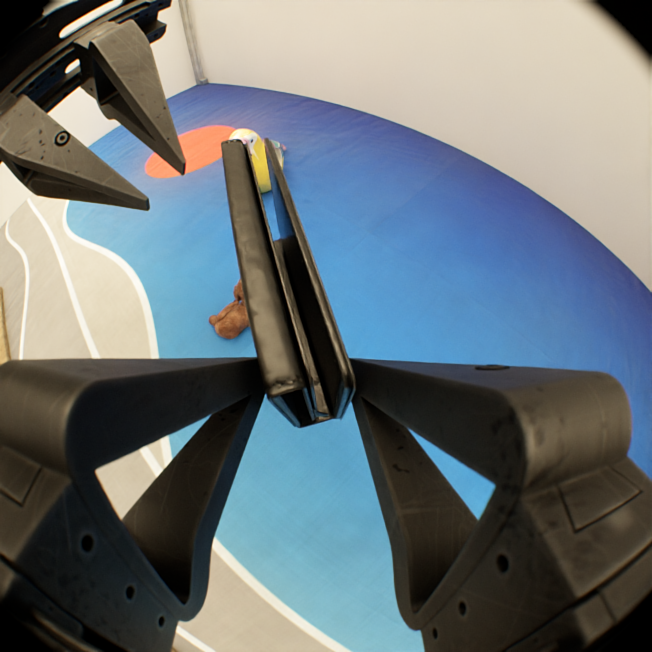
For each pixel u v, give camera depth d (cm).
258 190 9.0
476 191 35.3
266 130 44.1
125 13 6.0
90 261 32.0
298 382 6.6
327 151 39.7
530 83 23.9
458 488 19.7
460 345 25.2
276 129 44.1
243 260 7.8
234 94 56.0
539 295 27.5
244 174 9.3
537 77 22.4
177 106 56.5
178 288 29.0
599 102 18.1
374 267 29.3
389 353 25.1
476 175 37.3
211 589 16.2
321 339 9.2
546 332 25.4
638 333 24.7
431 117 39.4
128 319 27.5
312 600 16.1
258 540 18.5
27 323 28.1
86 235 34.7
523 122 29.4
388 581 16.6
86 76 7.2
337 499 19.9
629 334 24.7
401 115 42.8
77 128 47.0
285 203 9.0
